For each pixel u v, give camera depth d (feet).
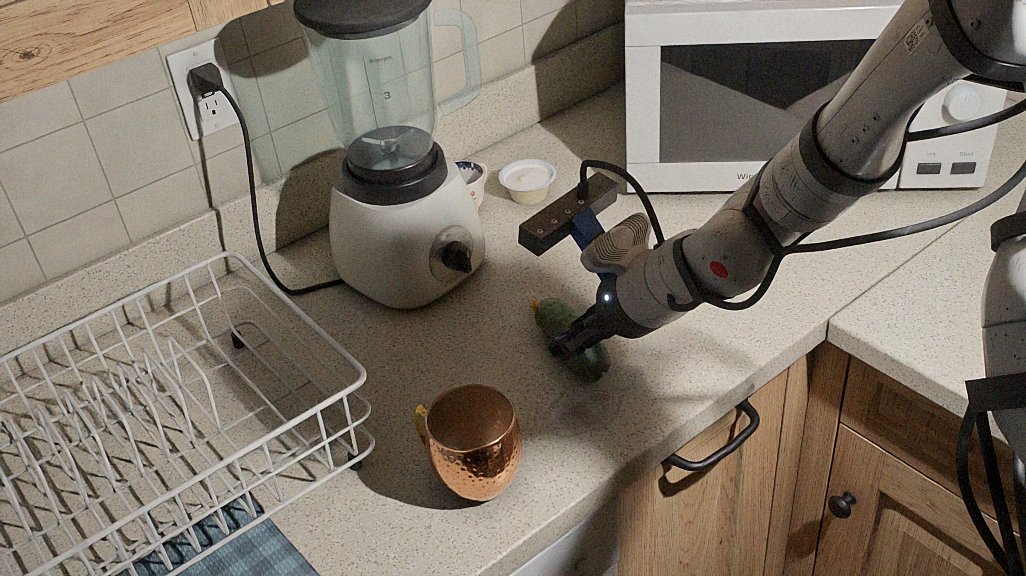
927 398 3.737
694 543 4.363
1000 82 2.154
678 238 3.055
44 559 3.245
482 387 3.365
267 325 4.197
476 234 4.237
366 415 3.395
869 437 4.231
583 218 3.396
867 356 3.880
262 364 4.010
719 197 4.659
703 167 4.537
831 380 4.254
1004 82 2.158
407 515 3.363
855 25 4.055
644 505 3.894
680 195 4.697
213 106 4.100
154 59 3.879
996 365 1.900
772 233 2.719
